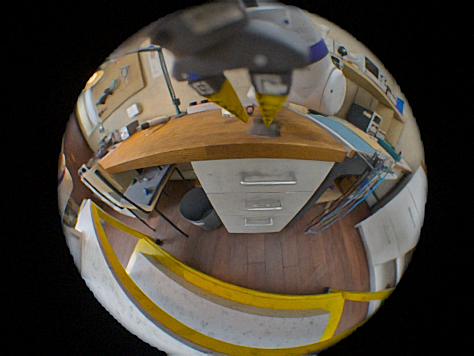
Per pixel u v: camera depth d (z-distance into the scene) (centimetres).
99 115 31.2
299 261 57.6
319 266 51.8
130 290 6.3
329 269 48.0
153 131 37.1
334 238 63.1
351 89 34.1
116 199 48.9
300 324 15.1
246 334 15.1
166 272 34.4
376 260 27.6
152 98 47.6
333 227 69.6
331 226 70.6
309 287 43.2
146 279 27.1
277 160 22.1
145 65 25.3
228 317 21.2
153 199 46.2
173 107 57.2
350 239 58.3
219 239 73.2
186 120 38.1
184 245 68.9
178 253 64.1
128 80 25.4
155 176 55.6
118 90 28.3
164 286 27.3
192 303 24.3
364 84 19.8
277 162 22.6
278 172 24.9
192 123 32.3
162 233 74.1
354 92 34.6
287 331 13.8
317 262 54.1
